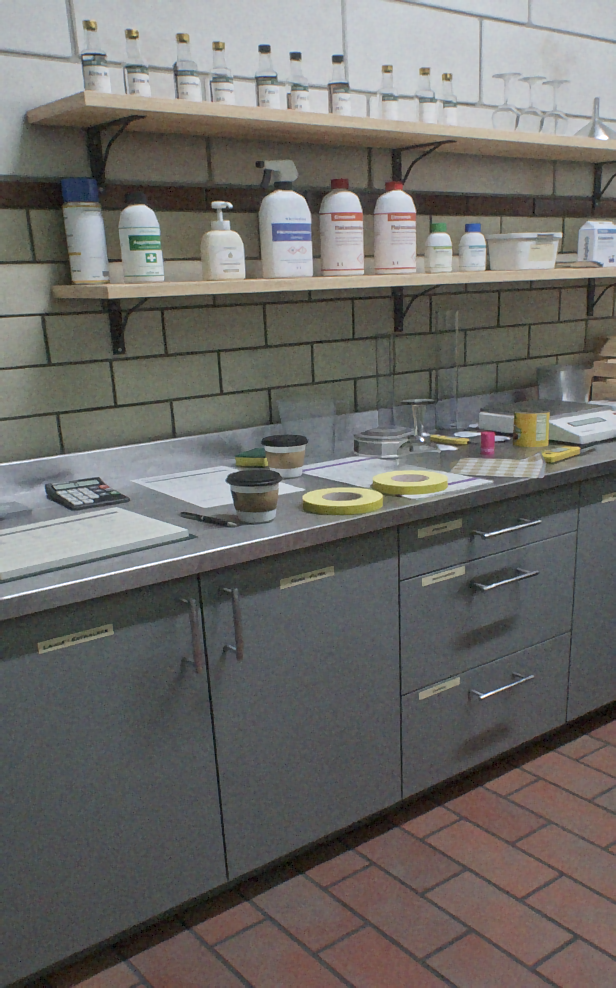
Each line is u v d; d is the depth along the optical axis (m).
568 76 2.416
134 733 1.427
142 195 1.669
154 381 1.923
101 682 1.367
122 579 1.314
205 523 1.544
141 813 1.475
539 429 2.083
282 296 2.059
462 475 1.829
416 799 2.009
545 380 2.487
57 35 1.636
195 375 1.978
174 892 1.561
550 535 1.936
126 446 1.899
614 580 2.127
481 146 2.128
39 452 1.812
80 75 1.679
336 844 1.862
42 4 1.608
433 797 2.018
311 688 1.631
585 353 2.754
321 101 1.992
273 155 1.957
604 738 2.247
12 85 1.614
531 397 2.622
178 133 1.802
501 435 2.260
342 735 1.710
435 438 2.192
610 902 1.673
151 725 1.442
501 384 2.566
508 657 1.958
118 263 1.810
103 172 1.724
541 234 2.238
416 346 2.339
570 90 2.434
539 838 1.864
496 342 2.511
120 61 1.714
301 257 1.889
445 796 2.020
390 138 1.954
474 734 1.955
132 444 1.917
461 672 1.882
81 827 1.412
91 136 1.711
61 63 1.654
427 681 1.817
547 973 1.510
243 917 1.660
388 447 2.009
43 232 1.708
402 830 1.906
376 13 2.019
